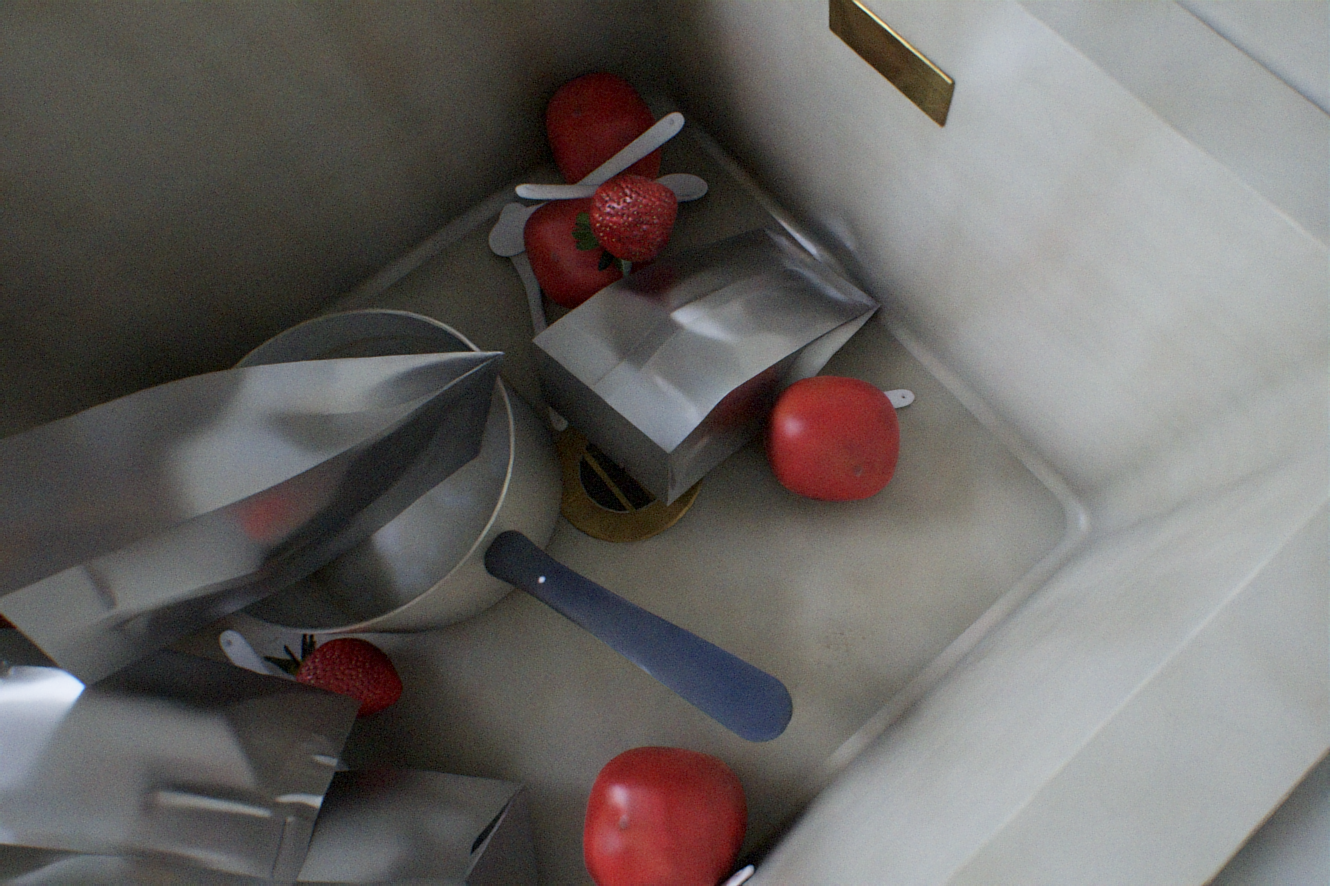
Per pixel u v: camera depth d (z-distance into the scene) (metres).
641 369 0.292
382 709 0.301
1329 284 0.169
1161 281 0.210
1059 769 0.134
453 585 0.279
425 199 0.368
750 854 0.298
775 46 0.290
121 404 0.208
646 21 0.366
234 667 0.270
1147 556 0.221
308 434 0.228
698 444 0.296
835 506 0.345
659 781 0.260
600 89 0.347
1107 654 0.169
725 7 0.301
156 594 0.213
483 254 0.389
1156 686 0.138
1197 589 0.160
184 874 0.222
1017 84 0.204
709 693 0.248
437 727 0.320
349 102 0.308
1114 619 0.189
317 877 0.231
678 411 0.286
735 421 0.311
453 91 0.336
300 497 0.225
